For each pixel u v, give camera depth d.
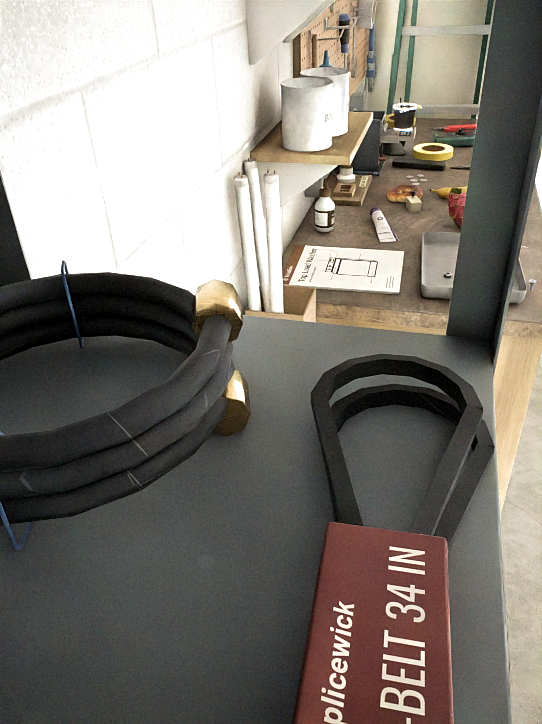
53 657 0.267
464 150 2.246
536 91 0.362
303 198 1.759
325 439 0.335
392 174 2.061
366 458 0.359
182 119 0.899
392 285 1.409
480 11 2.625
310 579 0.293
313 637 0.238
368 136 2.010
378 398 0.392
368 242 1.622
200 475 0.352
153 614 0.281
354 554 0.268
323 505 0.331
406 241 1.618
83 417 0.399
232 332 0.374
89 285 0.441
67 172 0.639
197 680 0.256
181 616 0.280
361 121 1.382
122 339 0.476
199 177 0.986
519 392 1.393
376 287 1.404
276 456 0.363
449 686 0.222
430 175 2.037
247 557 0.305
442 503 0.295
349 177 1.951
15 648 0.271
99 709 0.248
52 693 0.254
